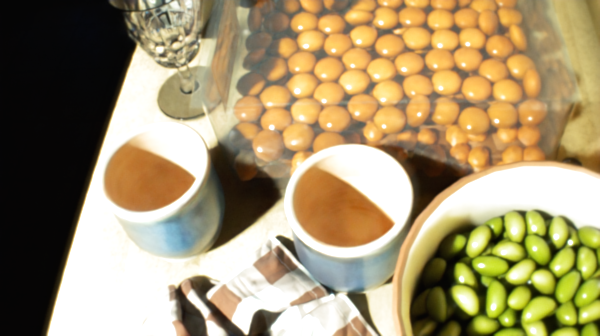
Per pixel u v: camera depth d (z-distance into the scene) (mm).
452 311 384
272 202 503
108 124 1646
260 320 446
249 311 421
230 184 517
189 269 477
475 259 390
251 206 503
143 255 488
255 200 506
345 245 464
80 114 1680
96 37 1857
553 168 376
